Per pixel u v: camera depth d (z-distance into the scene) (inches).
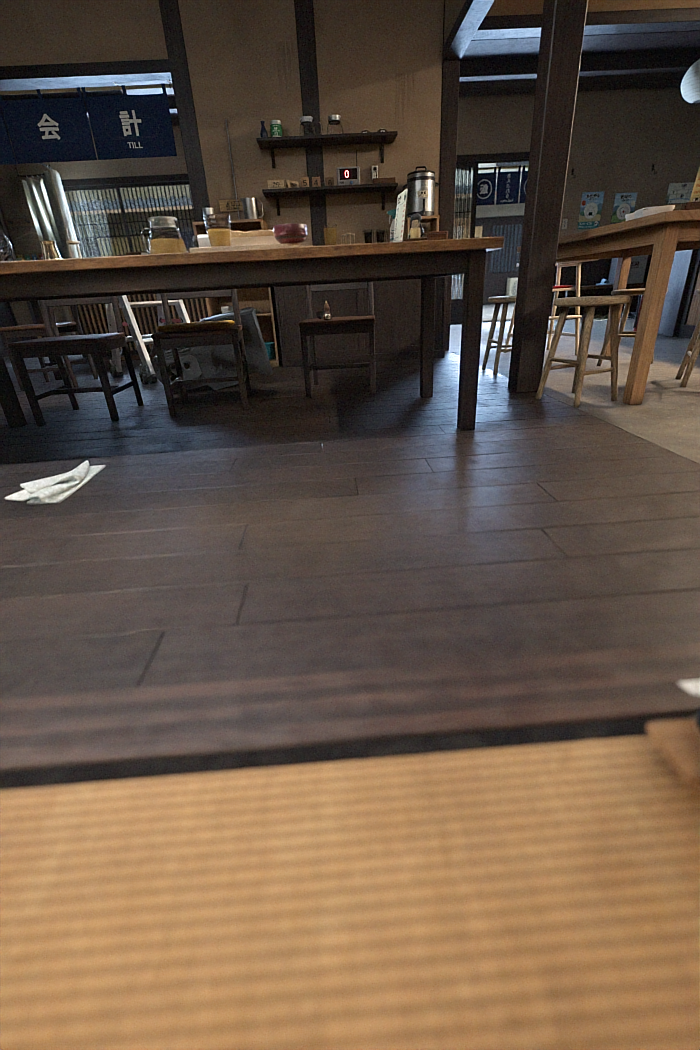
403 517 45.93
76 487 57.93
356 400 96.47
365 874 18.00
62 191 220.06
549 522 43.38
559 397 89.32
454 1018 14.34
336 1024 14.35
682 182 246.18
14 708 26.20
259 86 130.01
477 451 62.91
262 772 22.09
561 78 73.44
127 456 69.19
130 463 66.07
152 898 17.65
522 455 60.56
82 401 111.70
